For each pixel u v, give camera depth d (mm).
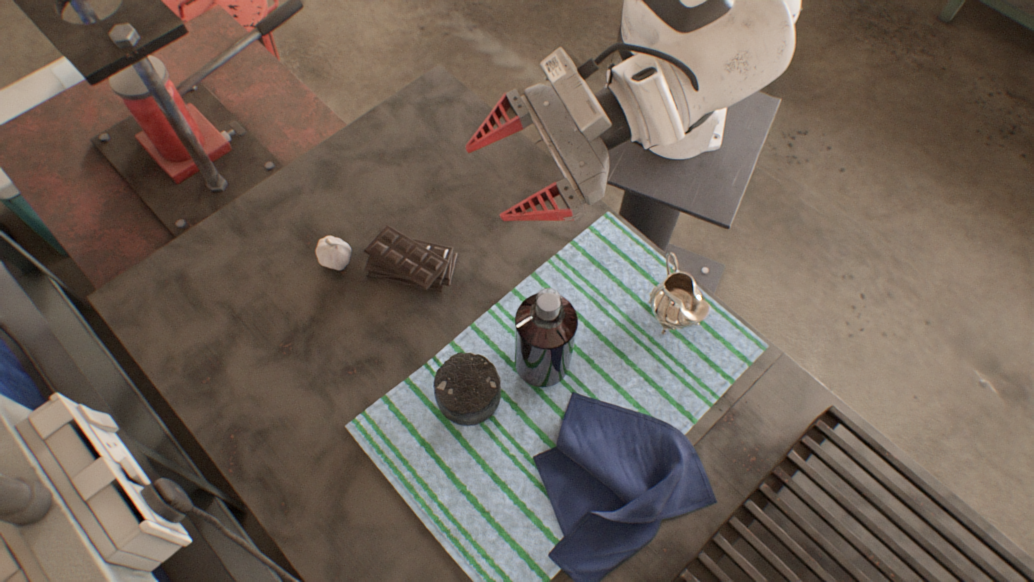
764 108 1452
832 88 2471
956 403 1962
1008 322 2075
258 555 833
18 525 592
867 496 995
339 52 2522
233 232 1247
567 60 667
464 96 1393
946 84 2483
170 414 1923
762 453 1081
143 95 1309
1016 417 1947
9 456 623
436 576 998
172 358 1140
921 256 2171
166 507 639
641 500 1010
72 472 625
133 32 1132
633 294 1197
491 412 1074
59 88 1987
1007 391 1980
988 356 2026
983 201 2264
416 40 2553
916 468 1074
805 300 2100
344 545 1015
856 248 2182
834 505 1048
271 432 1087
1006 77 2499
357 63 2500
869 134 2382
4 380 1180
